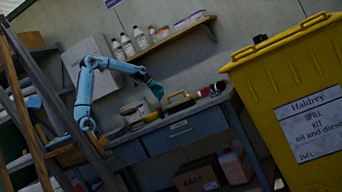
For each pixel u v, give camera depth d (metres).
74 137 1.760
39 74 1.703
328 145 1.452
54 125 2.452
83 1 2.688
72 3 2.729
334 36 1.335
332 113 1.413
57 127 2.446
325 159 1.472
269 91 1.484
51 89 1.721
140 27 2.556
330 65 1.368
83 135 1.773
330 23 1.313
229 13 2.296
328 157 1.465
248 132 2.419
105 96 2.796
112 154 2.147
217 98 1.808
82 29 2.745
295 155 1.514
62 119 1.743
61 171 2.065
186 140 1.938
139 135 2.030
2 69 1.732
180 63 2.499
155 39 2.468
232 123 1.843
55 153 1.858
